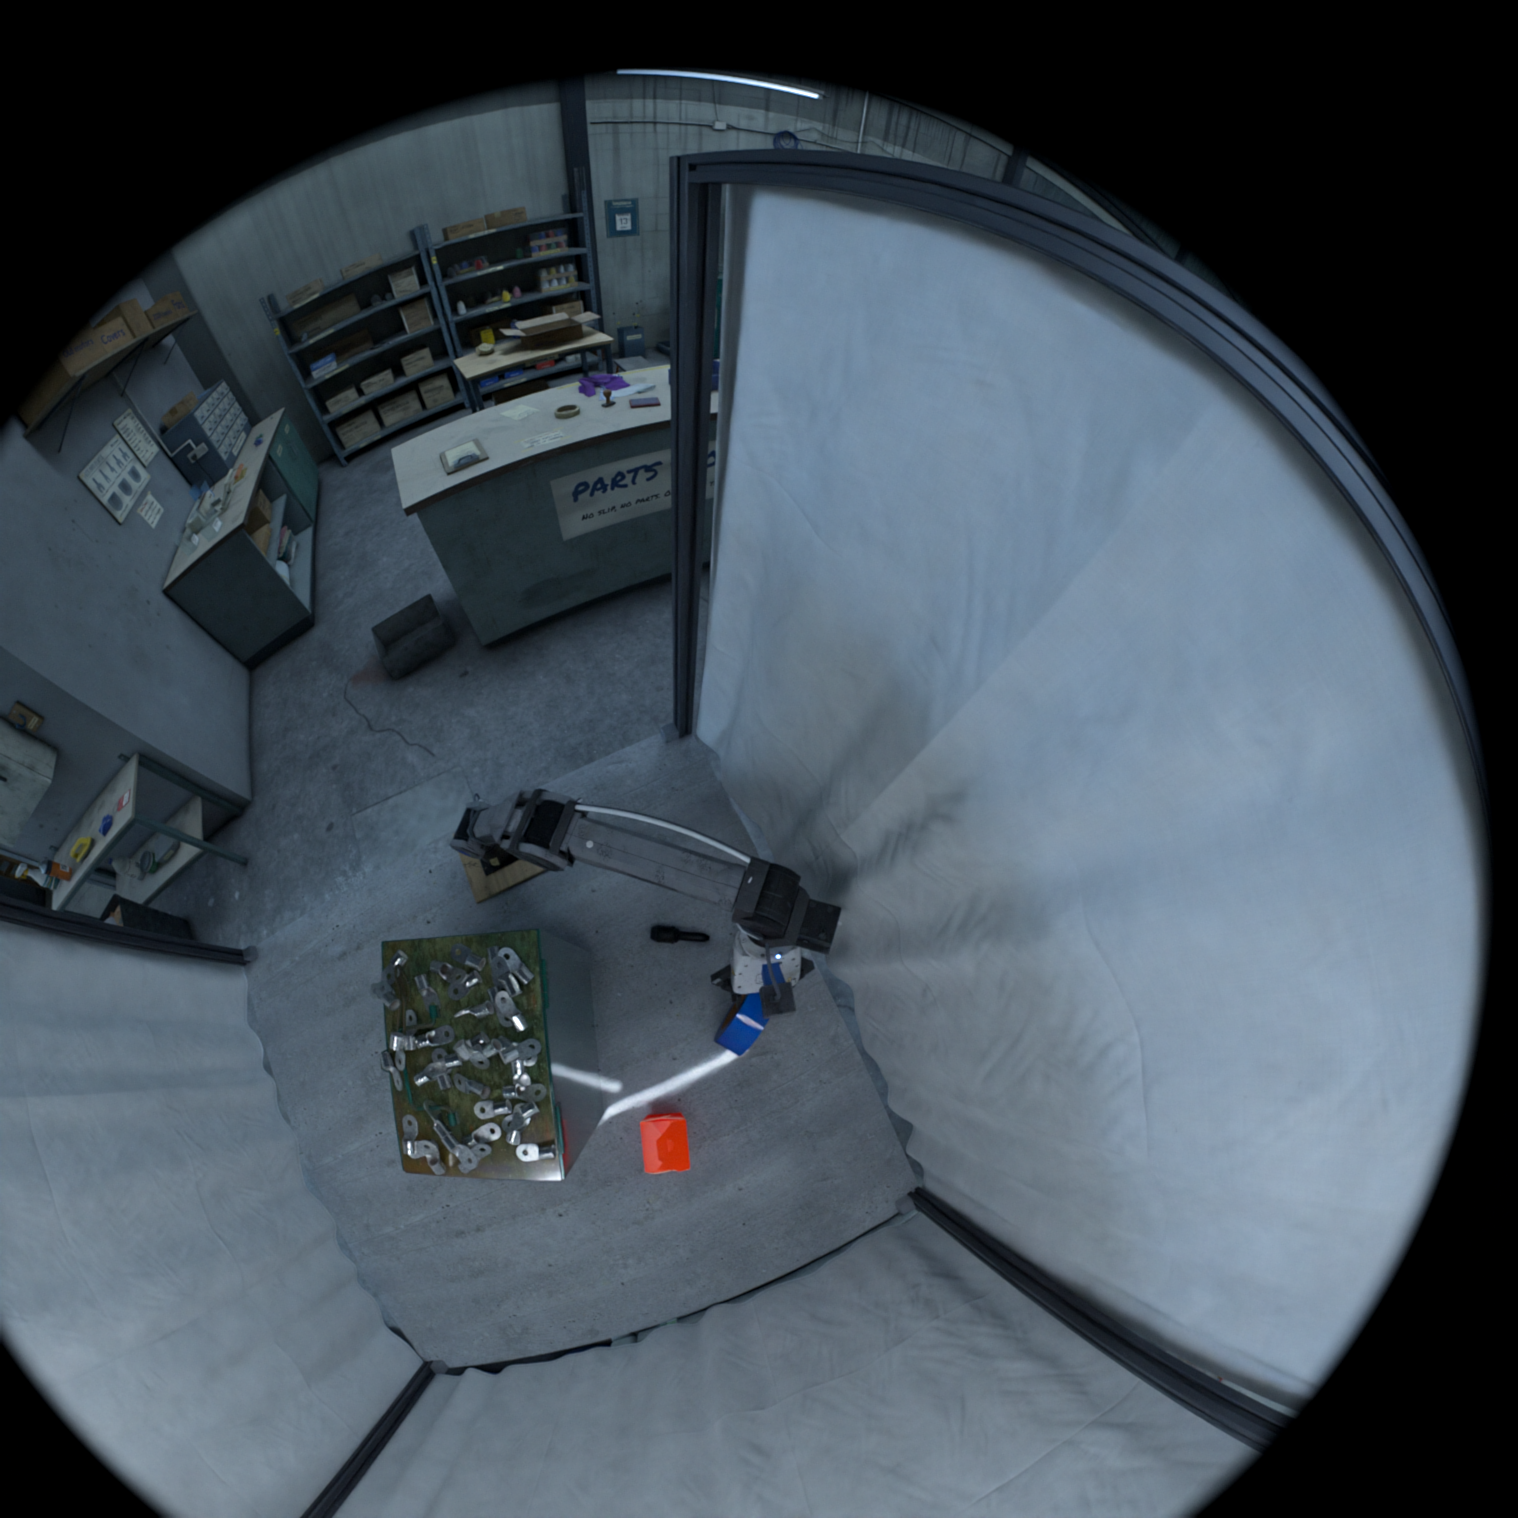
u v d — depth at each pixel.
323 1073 0.841
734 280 0.198
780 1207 0.800
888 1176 0.809
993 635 0.248
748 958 0.662
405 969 0.561
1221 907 0.156
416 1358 0.679
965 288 0.088
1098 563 0.149
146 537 1.029
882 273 0.112
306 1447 0.270
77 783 0.968
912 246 0.081
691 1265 0.773
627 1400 0.544
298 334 1.250
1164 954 0.208
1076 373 0.090
